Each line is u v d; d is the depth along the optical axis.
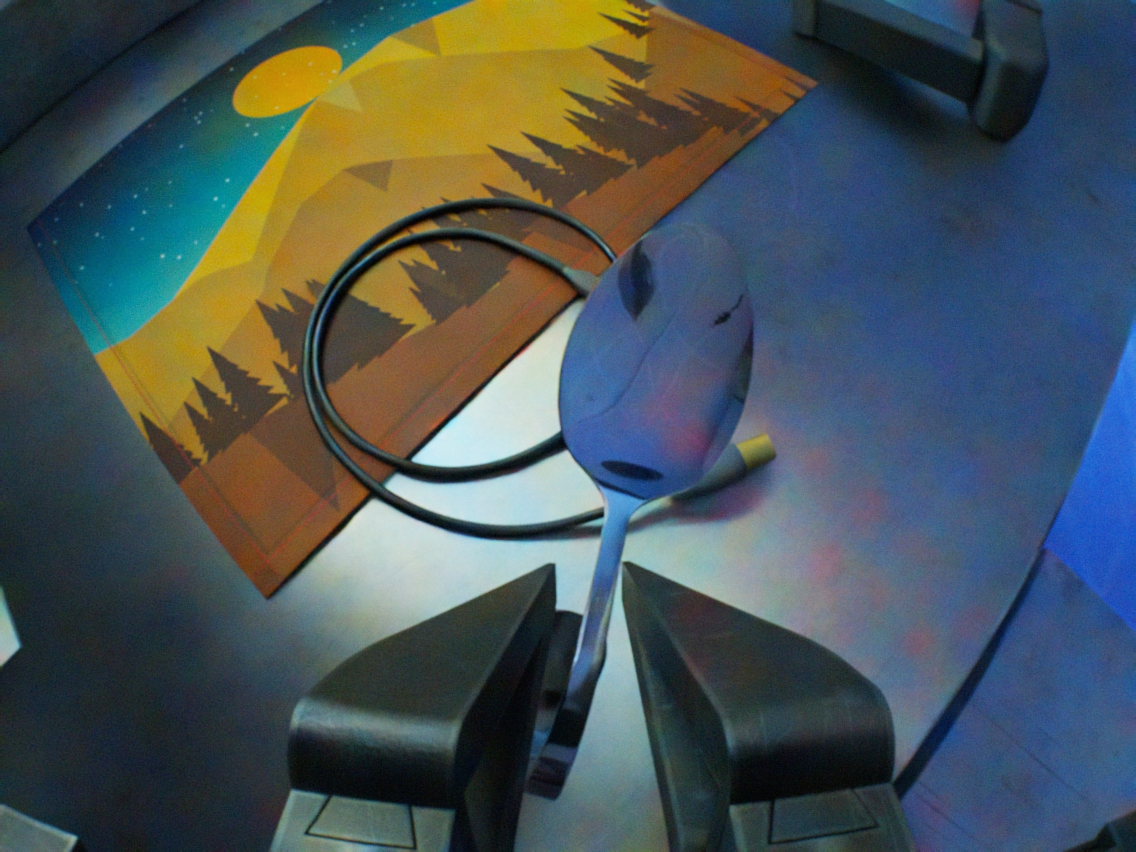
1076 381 0.256
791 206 0.294
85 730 0.195
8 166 0.340
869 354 0.261
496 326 0.264
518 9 0.364
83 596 0.218
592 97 0.323
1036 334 0.266
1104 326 0.269
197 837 0.182
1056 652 0.346
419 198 0.294
